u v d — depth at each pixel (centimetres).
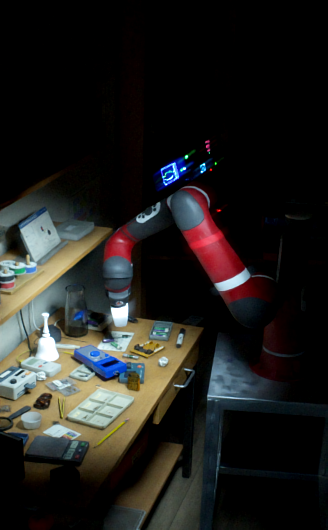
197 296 459.3
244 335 291.1
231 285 235.1
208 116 392.3
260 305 237.8
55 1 273.4
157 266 434.2
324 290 485.2
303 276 252.6
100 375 266.1
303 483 327.1
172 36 349.7
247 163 465.3
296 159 414.4
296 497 318.6
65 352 279.6
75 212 319.5
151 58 337.3
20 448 209.1
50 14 271.5
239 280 235.1
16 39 252.2
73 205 316.6
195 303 461.5
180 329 296.3
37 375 260.8
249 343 285.4
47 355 273.5
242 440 354.4
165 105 363.7
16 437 209.5
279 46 429.8
